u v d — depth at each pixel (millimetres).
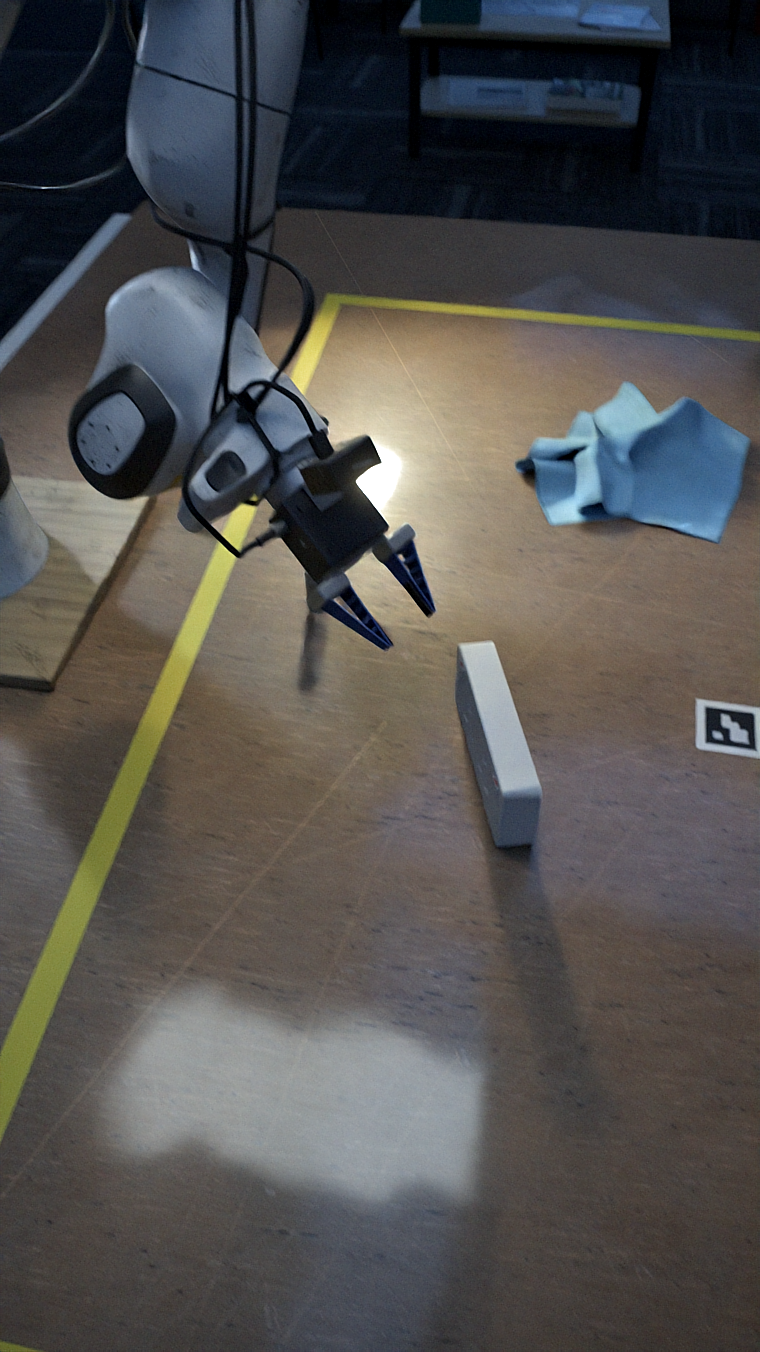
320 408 1179
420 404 1182
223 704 867
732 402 1177
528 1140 618
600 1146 615
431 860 758
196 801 798
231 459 729
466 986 689
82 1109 635
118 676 892
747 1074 643
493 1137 620
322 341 1285
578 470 1049
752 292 1363
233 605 952
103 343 1293
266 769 819
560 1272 568
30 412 1185
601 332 1292
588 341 1276
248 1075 649
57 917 729
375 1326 551
